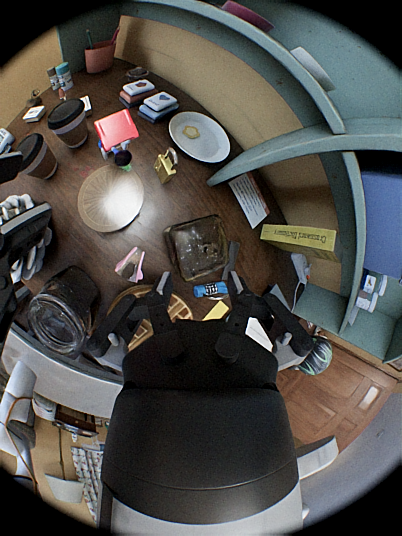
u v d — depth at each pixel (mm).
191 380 53
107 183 156
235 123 252
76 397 235
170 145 228
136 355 64
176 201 266
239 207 330
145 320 253
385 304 194
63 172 150
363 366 494
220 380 53
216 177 244
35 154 59
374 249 99
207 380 53
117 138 97
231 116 235
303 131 117
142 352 66
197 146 245
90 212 156
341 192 184
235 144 283
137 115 173
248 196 332
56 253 185
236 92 154
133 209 183
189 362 62
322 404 579
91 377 260
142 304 108
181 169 252
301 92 65
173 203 265
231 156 288
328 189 233
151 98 134
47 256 175
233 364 60
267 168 331
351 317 272
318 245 231
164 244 277
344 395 465
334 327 380
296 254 449
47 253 174
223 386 50
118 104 140
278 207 390
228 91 159
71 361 254
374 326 229
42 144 60
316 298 517
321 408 551
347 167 68
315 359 537
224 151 262
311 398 716
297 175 278
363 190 74
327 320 422
